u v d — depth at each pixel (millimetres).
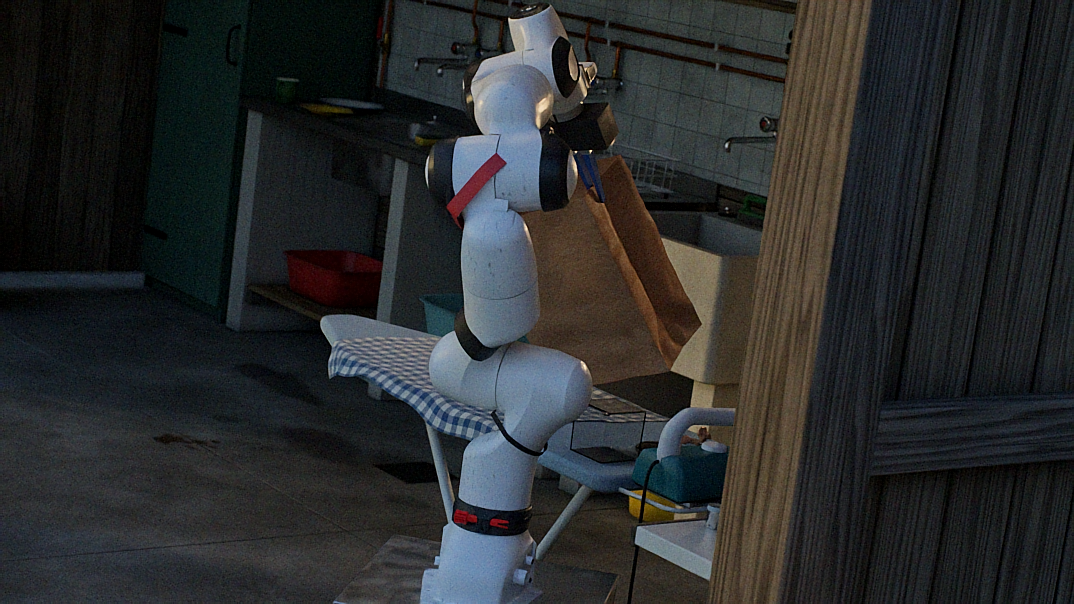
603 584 3496
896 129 2446
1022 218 2761
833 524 2533
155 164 8734
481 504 3325
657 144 7187
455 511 3352
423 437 7117
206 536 5824
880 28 2395
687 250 6155
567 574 3522
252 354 7948
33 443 6466
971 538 2846
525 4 7676
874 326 2498
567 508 3946
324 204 8368
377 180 7579
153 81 8716
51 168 8542
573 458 3628
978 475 2825
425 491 6510
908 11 2414
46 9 8379
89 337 7876
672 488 3483
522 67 3287
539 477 6806
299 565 5690
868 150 2427
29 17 8345
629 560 6105
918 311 2686
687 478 3485
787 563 2503
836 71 2425
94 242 8724
